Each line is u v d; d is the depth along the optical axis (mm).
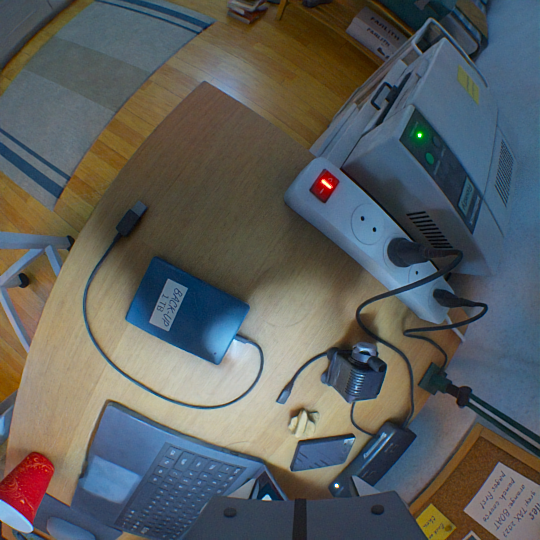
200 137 226
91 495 196
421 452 287
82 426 208
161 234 224
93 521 202
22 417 183
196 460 230
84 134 781
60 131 747
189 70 870
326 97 1029
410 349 307
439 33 491
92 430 211
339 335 275
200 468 232
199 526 58
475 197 290
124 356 220
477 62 735
